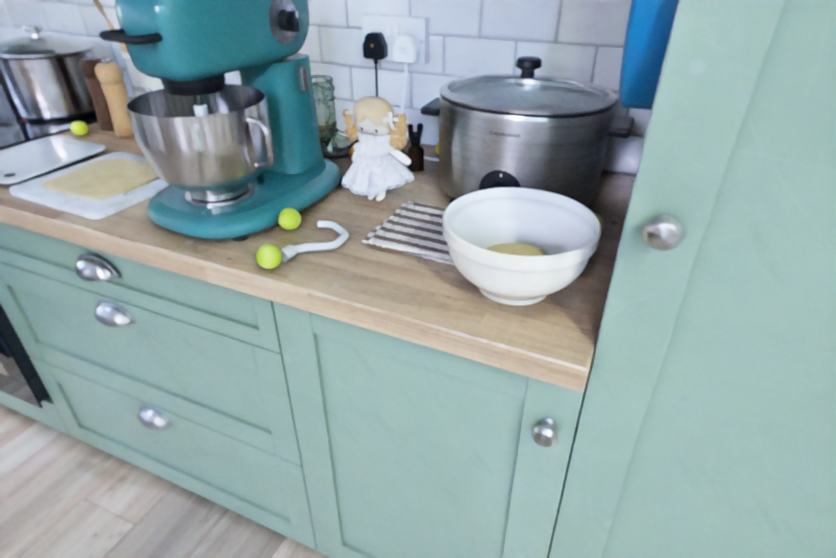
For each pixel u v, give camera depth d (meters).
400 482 0.944
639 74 0.525
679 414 0.629
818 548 0.642
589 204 0.954
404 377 0.800
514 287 0.632
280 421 0.996
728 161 0.469
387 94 1.206
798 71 0.425
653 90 0.539
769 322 0.532
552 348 0.622
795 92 0.432
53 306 1.159
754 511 0.653
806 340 0.526
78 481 1.537
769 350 0.546
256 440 1.070
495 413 0.757
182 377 1.084
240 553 1.356
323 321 0.802
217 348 0.962
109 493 1.503
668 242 0.493
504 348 0.628
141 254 0.843
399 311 0.683
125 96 1.225
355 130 0.919
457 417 0.795
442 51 1.108
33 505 1.477
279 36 0.851
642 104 0.574
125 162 1.077
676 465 0.668
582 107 0.804
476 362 0.712
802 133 0.444
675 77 0.454
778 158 0.459
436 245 0.810
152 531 1.408
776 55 0.426
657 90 0.482
